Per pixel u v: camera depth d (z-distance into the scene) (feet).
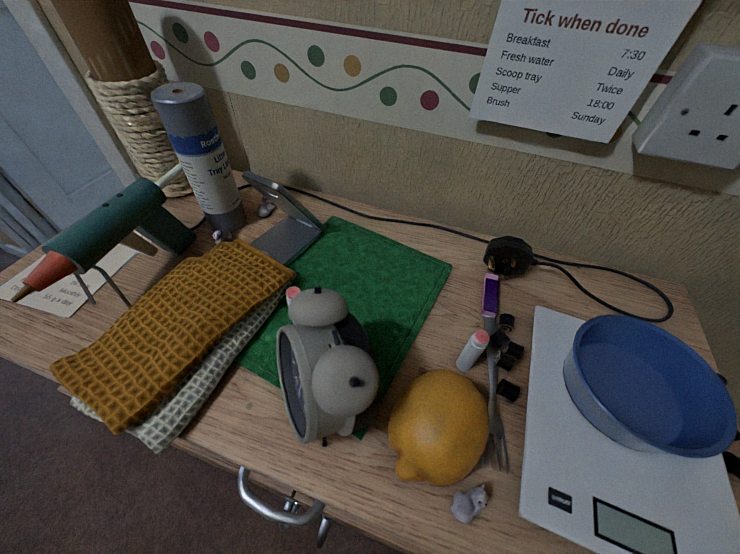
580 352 1.042
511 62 1.013
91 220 0.982
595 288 1.329
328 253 1.375
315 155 1.605
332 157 1.579
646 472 0.837
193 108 1.045
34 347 1.058
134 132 1.325
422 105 1.256
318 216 1.551
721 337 1.577
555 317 1.143
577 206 1.343
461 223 1.606
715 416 0.842
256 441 0.906
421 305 1.219
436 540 0.783
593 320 0.987
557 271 1.383
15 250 4.401
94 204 4.620
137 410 0.831
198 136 1.106
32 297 1.177
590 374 0.994
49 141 3.950
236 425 0.931
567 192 1.314
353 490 0.841
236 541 2.689
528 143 1.227
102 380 0.868
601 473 0.831
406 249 1.411
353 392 0.632
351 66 1.240
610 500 0.794
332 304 0.738
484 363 1.090
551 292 1.305
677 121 0.941
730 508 0.794
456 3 1.002
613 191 1.251
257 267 1.171
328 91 1.343
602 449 0.868
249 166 1.814
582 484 0.813
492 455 0.909
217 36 1.332
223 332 0.988
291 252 1.327
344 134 1.465
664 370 0.989
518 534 0.797
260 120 1.564
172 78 1.557
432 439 0.728
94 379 0.867
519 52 0.988
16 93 3.548
